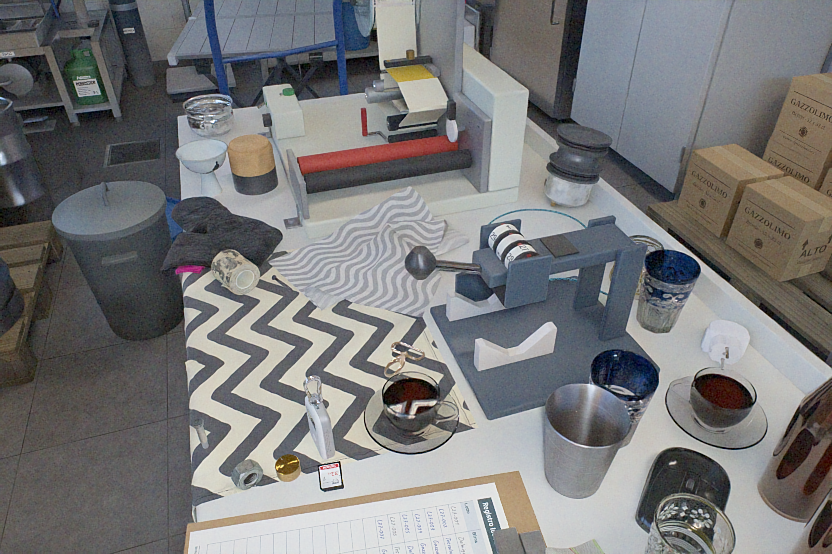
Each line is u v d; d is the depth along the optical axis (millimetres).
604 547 568
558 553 547
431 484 623
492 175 1019
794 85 2319
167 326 2143
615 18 2834
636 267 709
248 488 618
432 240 968
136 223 1860
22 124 3586
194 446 664
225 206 1071
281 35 2596
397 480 628
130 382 1969
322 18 2805
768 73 2474
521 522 586
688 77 2469
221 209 1048
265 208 1064
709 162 2313
